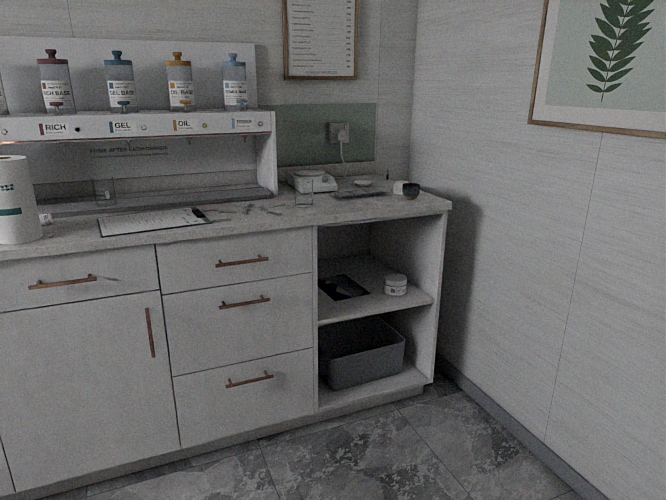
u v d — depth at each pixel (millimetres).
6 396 1396
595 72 1362
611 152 1364
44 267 1326
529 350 1763
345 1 1984
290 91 2032
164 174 1913
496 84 1747
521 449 1818
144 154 1861
